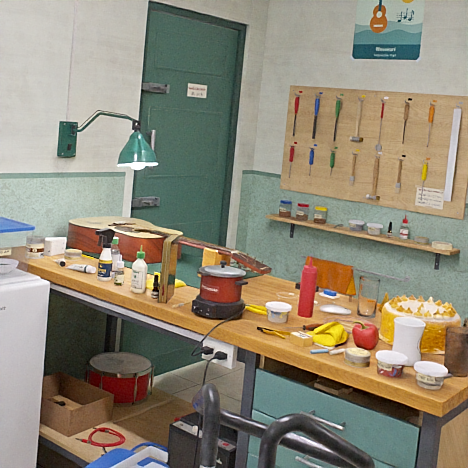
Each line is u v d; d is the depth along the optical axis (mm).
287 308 2367
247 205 4478
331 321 2455
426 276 3785
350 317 2521
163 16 3778
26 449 2736
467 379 2008
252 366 2229
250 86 4354
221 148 4289
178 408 3224
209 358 2309
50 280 2791
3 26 2989
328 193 4130
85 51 3340
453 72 3692
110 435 2904
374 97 3949
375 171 3900
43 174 3239
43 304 2715
